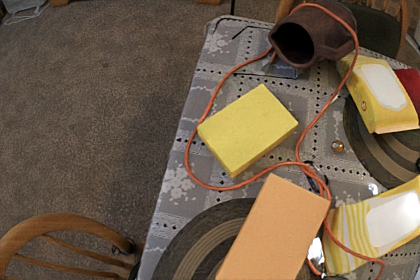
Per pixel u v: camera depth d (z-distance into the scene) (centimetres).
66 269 51.7
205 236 49.5
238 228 50.0
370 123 49.8
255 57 62.0
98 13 169.5
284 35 58.2
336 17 49.9
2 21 179.9
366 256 42.0
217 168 54.2
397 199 43.4
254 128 51.9
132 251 77.8
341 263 44.7
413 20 160.8
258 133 51.5
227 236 49.5
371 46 76.8
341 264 44.7
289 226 44.5
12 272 111.7
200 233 49.7
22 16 176.5
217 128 51.9
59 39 163.2
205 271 47.4
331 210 49.9
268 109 53.1
